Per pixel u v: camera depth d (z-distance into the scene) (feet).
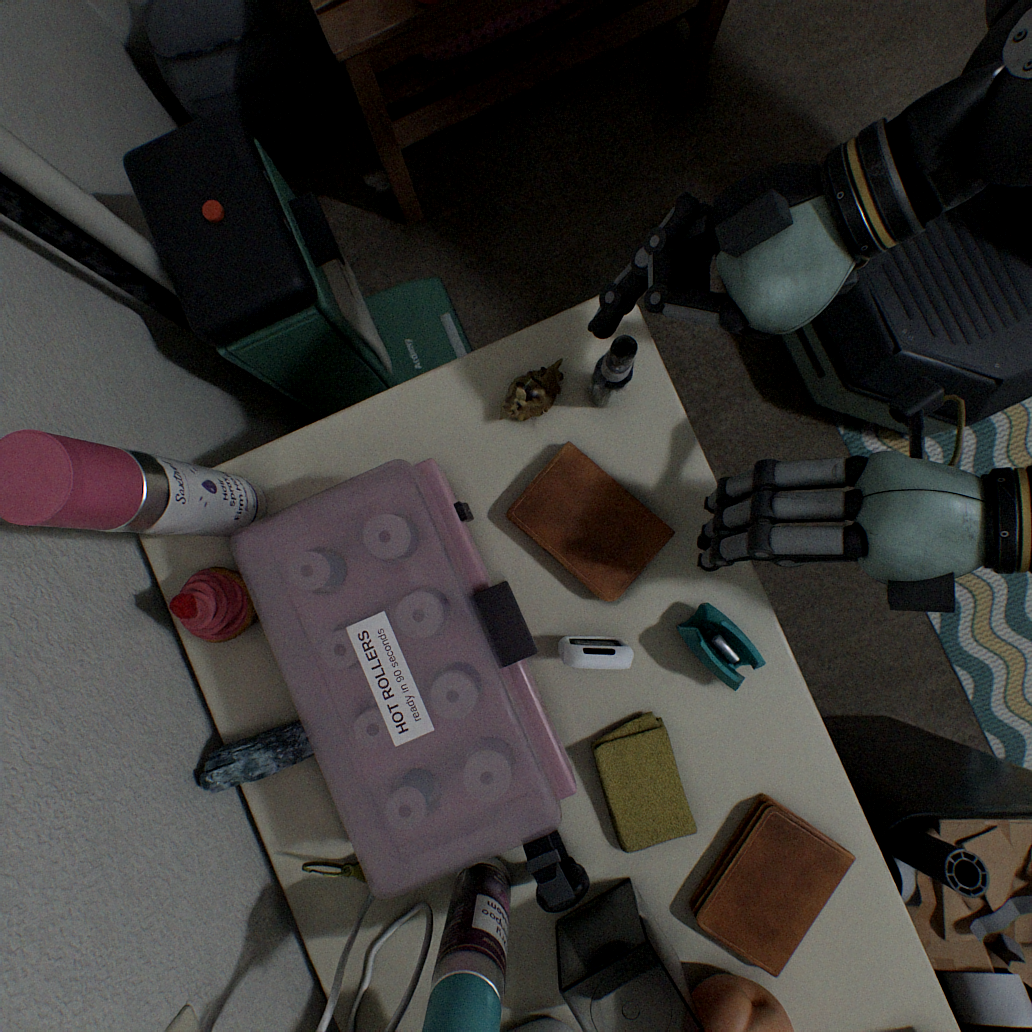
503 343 1.646
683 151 4.073
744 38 4.061
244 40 3.344
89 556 1.547
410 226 4.173
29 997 0.993
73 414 1.721
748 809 1.589
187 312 2.031
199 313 2.020
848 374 3.398
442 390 1.654
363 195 4.196
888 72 4.003
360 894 1.645
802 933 1.514
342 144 4.210
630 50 4.104
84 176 2.397
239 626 1.564
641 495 1.618
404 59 2.903
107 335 2.071
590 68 4.118
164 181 2.035
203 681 1.680
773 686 1.590
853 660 3.957
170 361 2.450
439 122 3.615
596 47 3.567
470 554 1.468
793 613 3.984
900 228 0.917
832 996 1.570
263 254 2.011
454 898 1.449
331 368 2.713
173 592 1.689
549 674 1.625
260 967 1.527
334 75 4.221
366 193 4.195
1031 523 0.948
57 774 1.208
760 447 4.013
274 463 1.678
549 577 1.629
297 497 1.672
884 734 3.465
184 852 1.443
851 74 4.017
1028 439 3.905
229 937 1.468
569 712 1.620
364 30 2.661
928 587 1.046
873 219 0.915
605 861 1.608
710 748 1.597
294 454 1.675
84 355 1.892
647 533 1.548
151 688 1.565
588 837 1.612
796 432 4.001
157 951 1.260
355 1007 1.620
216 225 2.022
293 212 2.305
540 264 4.117
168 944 1.293
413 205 3.978
